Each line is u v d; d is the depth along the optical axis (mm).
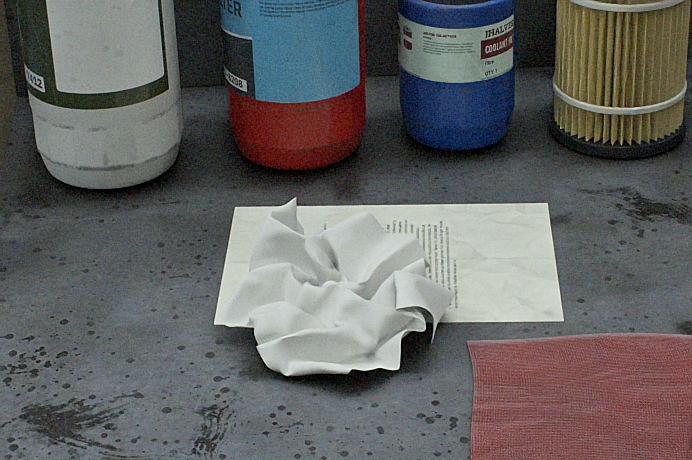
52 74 1335
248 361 1176
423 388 1143
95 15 1304
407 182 1390
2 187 1404
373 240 1261
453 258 1285
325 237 1255
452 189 1378
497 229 1320
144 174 1384
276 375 1161
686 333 1190
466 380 1149
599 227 1319
